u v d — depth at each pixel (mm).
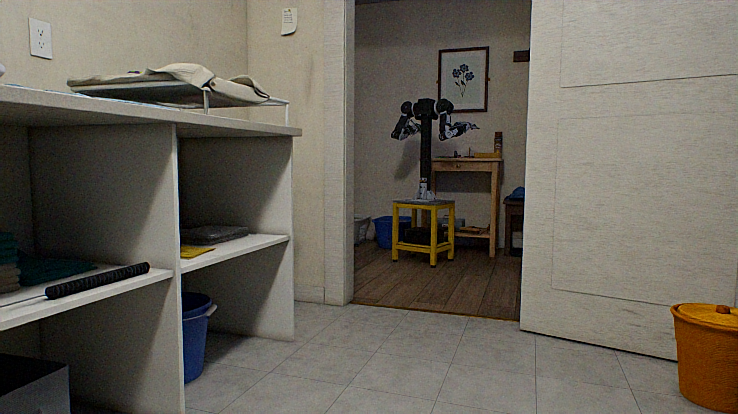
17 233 1466
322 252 2553
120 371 1437
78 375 1498
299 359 1841
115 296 1418
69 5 1601
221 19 2374
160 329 1371
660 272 1834
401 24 4411
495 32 4145
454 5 4239
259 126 1639
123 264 1397
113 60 1776
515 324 2254
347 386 1622
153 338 1383
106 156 1383
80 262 1321
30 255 1507
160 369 1384
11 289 1106
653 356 1889
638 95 1835
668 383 1658
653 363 1823
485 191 4289
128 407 1439
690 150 1752
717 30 1682
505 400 1533
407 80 4437
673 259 1807
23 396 1041
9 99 855
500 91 4173
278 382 1648
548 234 2062
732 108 1677
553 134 2021
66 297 1066
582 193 1970
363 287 2901
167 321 1360
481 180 4292
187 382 1639
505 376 1705
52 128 1444
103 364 1458
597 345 2000
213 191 2084
